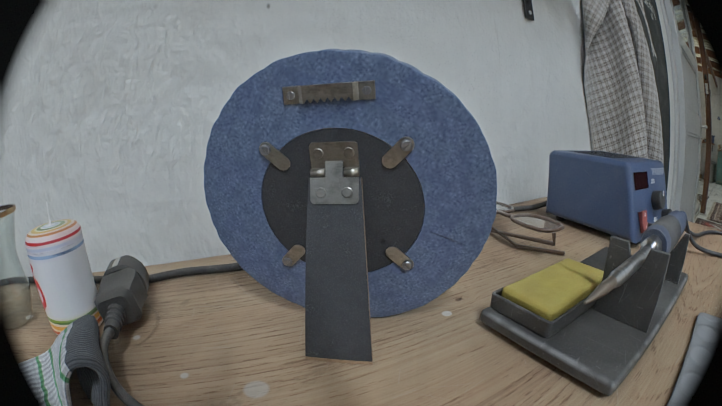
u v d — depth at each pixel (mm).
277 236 180
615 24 471
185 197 292
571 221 368
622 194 270
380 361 159
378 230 171
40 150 210
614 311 146
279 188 166
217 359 156
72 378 111
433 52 378
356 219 155
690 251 229
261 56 297
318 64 136
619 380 101
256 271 194
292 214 172
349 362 158
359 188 154
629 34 455
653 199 271
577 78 522
